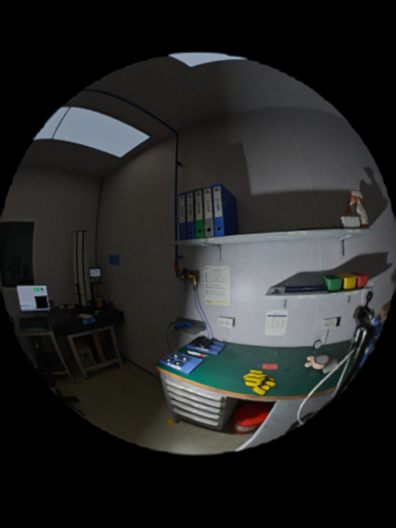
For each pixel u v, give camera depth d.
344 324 0.683
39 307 1.094
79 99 0.422
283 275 0.977
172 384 0.742
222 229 0.900
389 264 0.405
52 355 1.050
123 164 1.961
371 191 0.512
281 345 0.944
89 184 2.079
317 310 0.829
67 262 1.805
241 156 1.111
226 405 0.612
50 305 1.371
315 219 0.854
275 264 1.007
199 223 0.975
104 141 1.312
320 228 0.651
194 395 0.696
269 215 1.026
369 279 0.584
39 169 1.115
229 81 0.665
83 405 0.597
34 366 0.504
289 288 0.850
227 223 0.950
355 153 0.525
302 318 0.885
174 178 1.448
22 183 0.838
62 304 1.604
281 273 0.984
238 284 1.140
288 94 0.620
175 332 1.432
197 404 0.666
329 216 0.794
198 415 0.686
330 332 0.745
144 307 1.647
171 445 0.409
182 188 1.397
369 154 0.337
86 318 1.402
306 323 0.864
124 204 1.861
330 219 0.791
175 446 0.397
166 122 1.214
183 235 1.033
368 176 0.493
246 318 1.100
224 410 0.597
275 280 1.004
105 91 0.539
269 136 0.972
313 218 0.861
